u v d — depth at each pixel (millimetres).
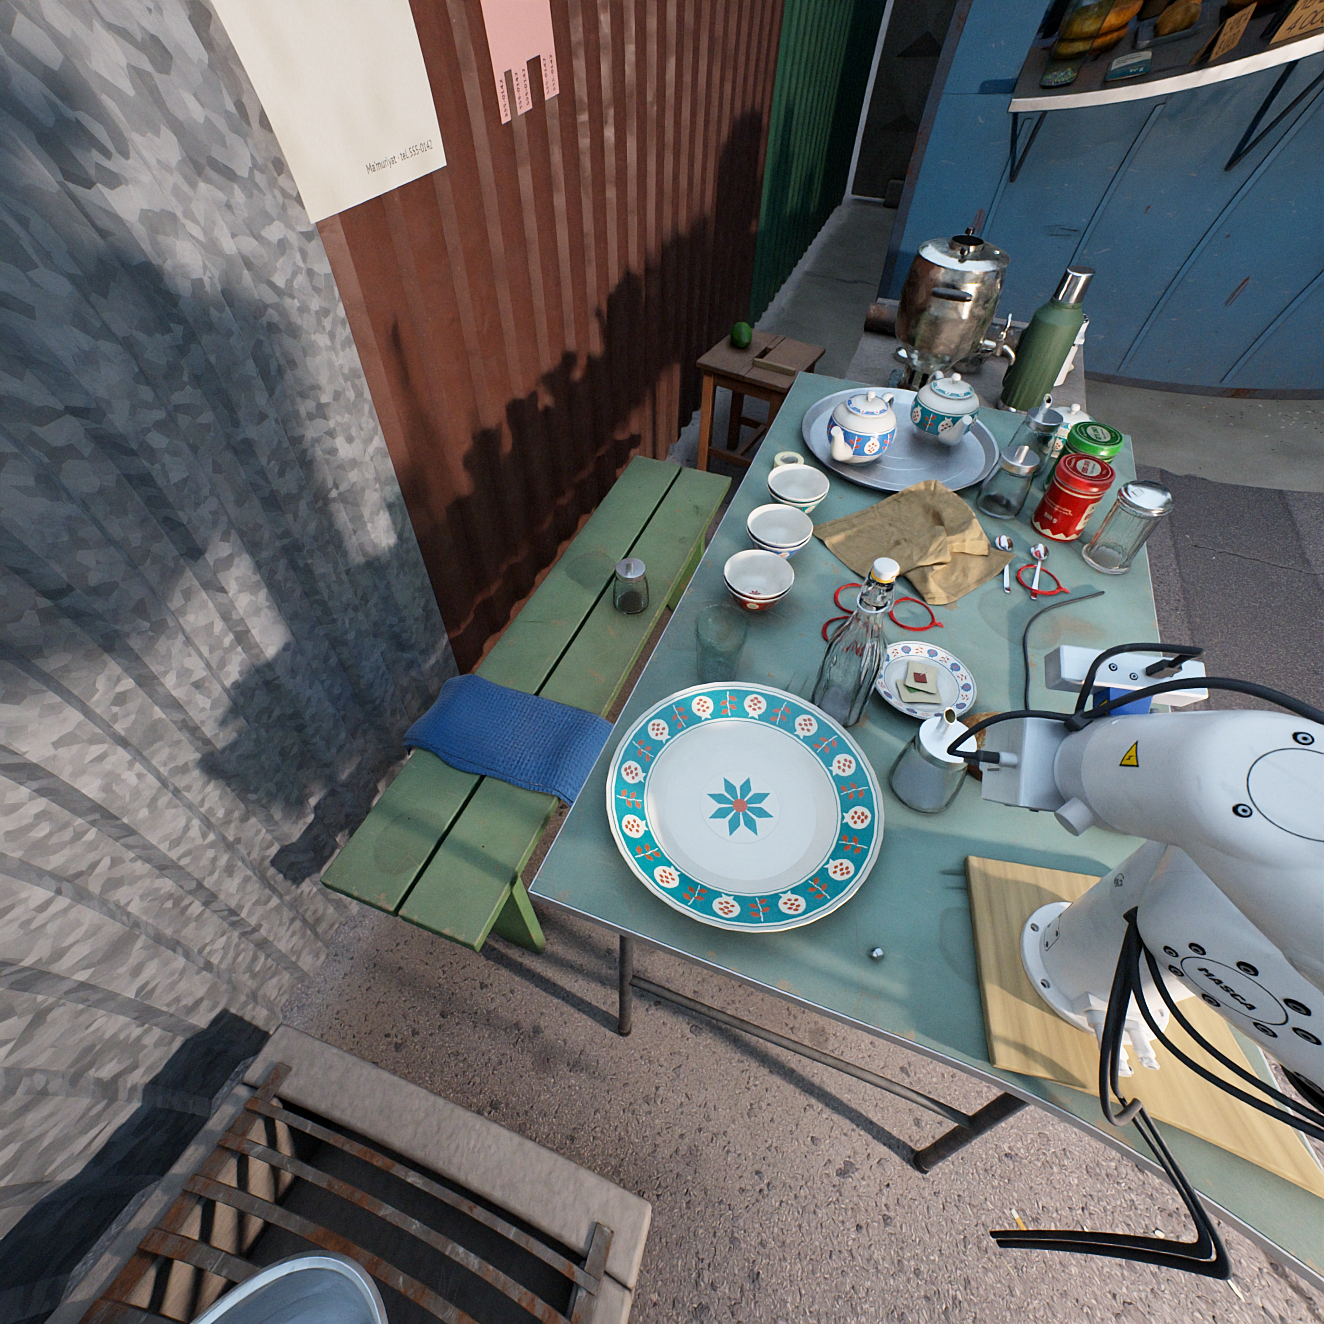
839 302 3665
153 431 746
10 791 758
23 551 685
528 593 1733
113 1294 922
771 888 749
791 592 1094
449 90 1023
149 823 880
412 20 944
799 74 2826
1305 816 324
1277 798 326
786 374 2175
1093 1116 645
